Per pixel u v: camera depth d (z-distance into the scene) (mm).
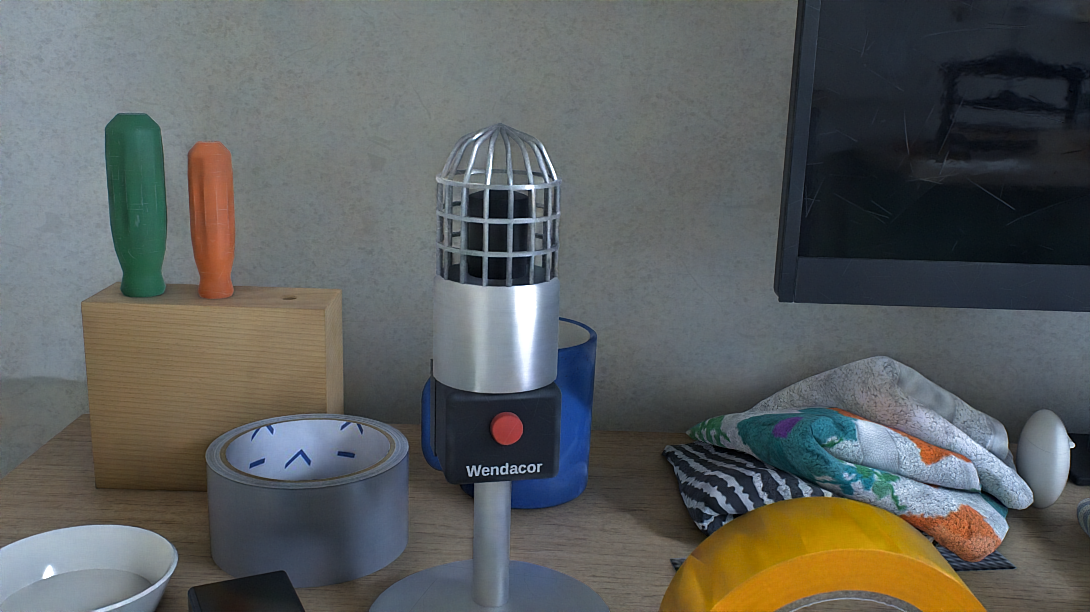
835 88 475
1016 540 592
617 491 639
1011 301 497
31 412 785
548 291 425
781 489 558
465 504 615
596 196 741
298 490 505
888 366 626
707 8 710
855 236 492
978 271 494
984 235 491
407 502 560
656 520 603
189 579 523
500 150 734
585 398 609
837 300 498
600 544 572
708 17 711
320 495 508
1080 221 489
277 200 745
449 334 425
